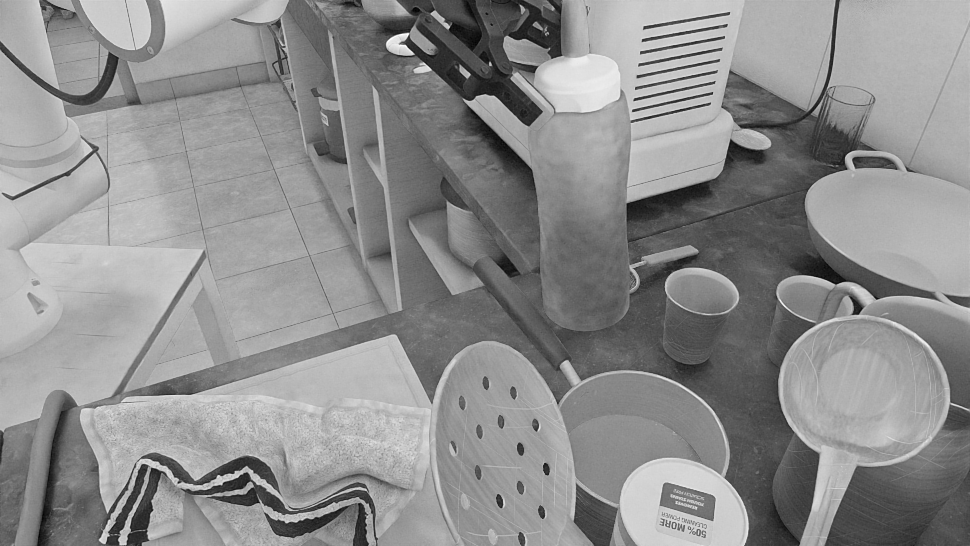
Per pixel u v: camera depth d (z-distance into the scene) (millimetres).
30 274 902
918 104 928
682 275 667
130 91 3092
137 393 648
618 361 677
